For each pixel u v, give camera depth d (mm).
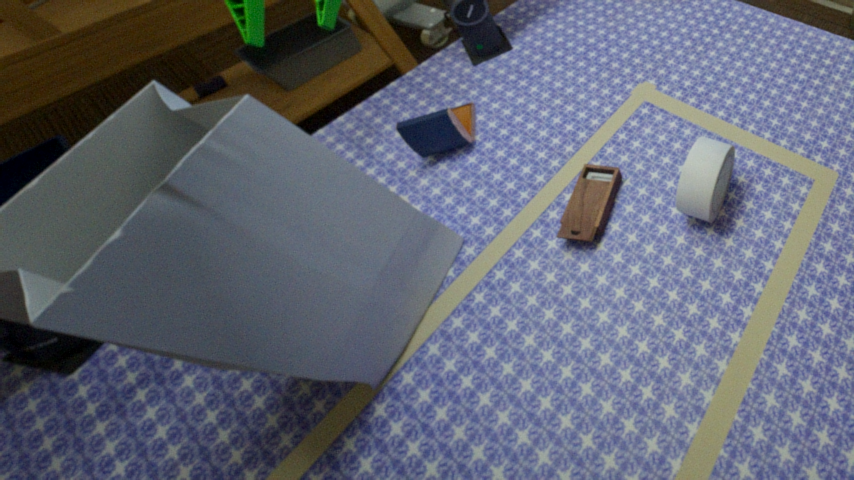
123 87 1931
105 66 1087
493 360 493
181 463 431
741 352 498
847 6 2368
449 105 771
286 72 1565
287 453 436
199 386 476
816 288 548
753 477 423
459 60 857
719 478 422
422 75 826
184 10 1171
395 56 1717
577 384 477
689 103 774
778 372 484
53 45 1011
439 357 495
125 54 1108
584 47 884
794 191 647
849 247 586
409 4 2130
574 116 753
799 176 666
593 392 472
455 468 428
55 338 476
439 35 2089
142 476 424
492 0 2411
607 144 710
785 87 802
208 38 2176
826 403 464
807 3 2385
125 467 429
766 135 722
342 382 478
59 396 470
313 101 1566
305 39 1747
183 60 2059
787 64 847
